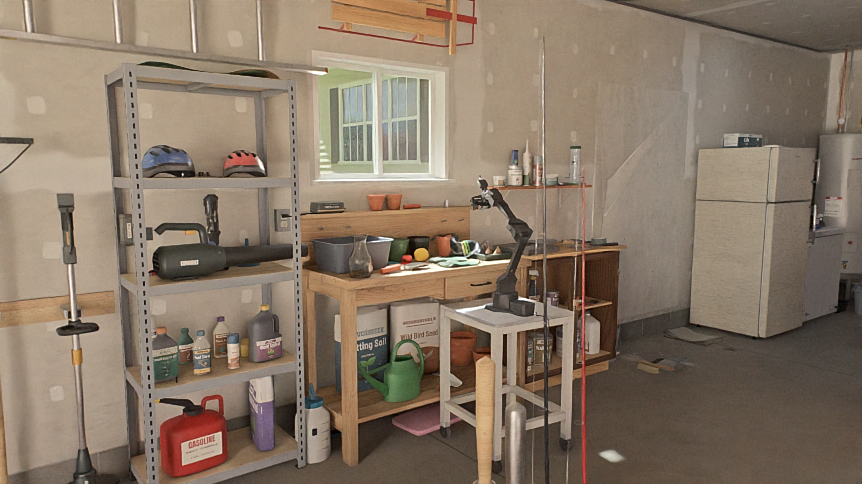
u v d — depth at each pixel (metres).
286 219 3.159
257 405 2.869
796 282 5.315
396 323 3.464
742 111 5.855
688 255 5.553
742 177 5.121
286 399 3.309
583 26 4.421
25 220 2.536
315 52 3.213
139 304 2.438
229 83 2.564
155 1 2.742
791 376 4.274
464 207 3.756
